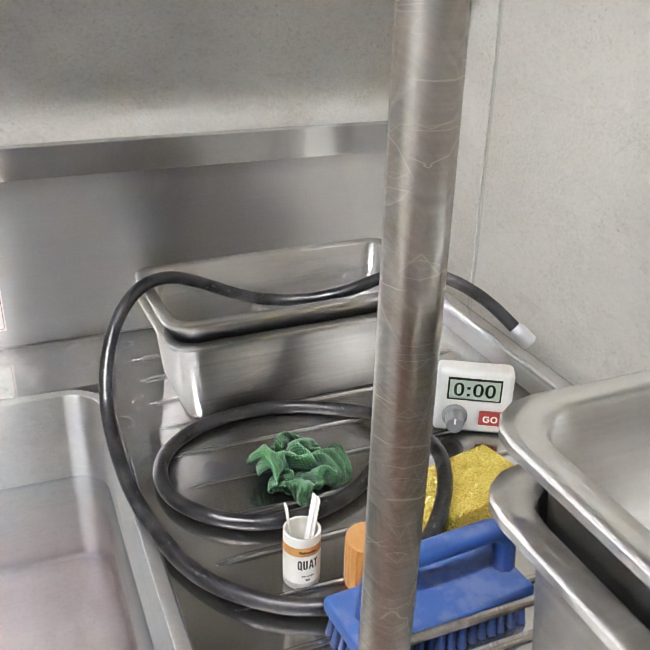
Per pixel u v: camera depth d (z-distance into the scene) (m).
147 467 0.787
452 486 0.694
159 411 0.880
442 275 0.298
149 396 0.909
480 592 0.591
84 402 0.911
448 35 0.257
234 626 0.606
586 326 0.877
